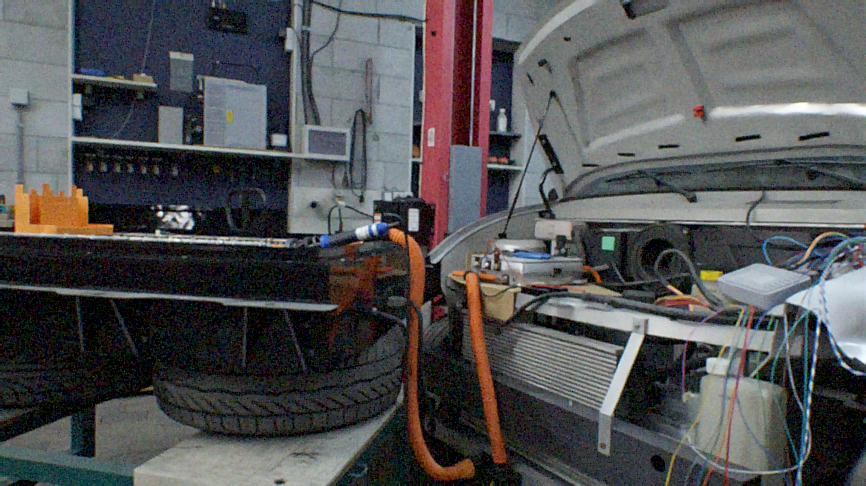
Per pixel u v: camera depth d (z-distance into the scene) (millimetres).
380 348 1247
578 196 2280
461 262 2002
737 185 1699
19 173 3032
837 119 1418
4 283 1056
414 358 1343
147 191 3405
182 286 983
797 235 1288
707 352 1367
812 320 976
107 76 3148
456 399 1550
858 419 1109
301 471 993
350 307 1044
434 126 2668
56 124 3110
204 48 3494
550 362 1359
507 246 1965
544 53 1907
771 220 1437
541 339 1386
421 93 4204
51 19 3072
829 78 1381
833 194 1465
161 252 1028
